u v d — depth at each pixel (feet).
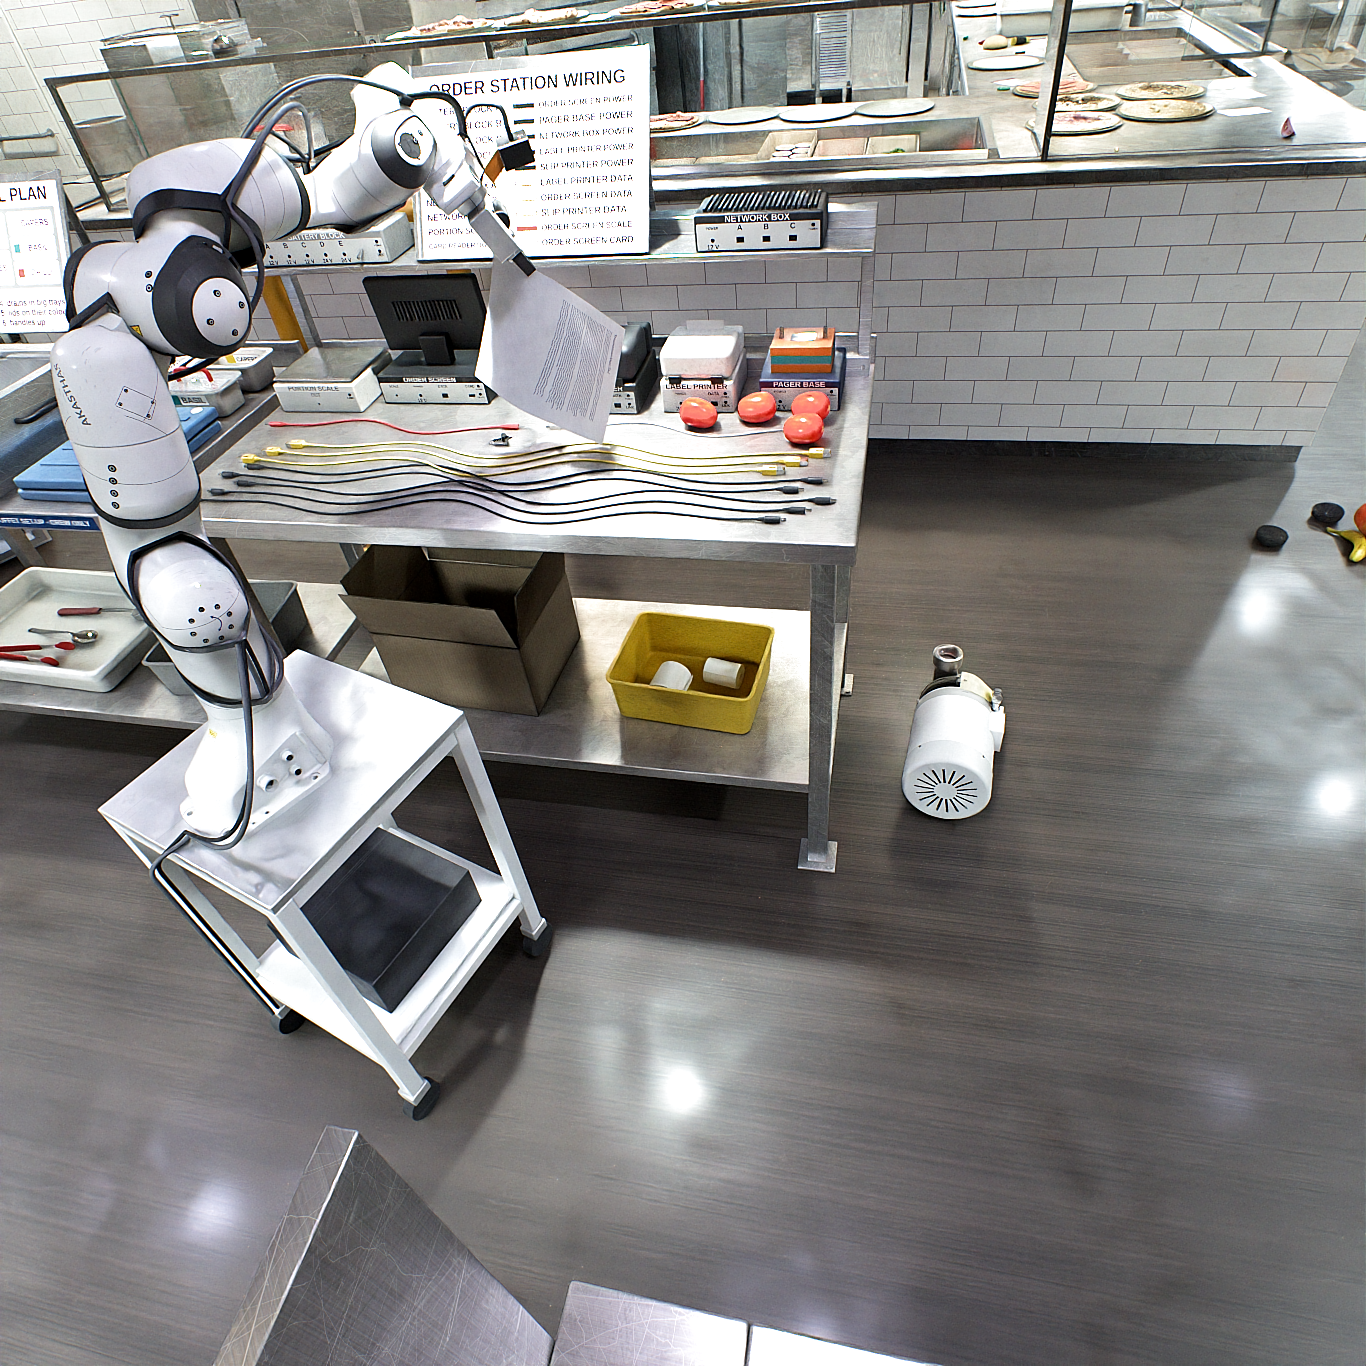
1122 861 5.940
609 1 17.899
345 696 4.530
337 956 4.761
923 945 5.618
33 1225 4.843
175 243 2.923
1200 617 7.697
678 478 4.777
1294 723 6.699
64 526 5.245
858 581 8.543
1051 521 8.998
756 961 5.644
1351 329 8.378
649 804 6.700
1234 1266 4.204
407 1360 1.030
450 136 3.933
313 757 4.083
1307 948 5.358
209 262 2.910
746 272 9.207
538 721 6.422
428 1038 5.459
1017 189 8.173
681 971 5.641
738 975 5.584
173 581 3.195
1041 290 8.727
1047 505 9.222
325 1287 0.850
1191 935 5.495
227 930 4.853
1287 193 7.751
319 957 3.916
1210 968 5.324
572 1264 4.475
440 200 3.924
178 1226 4.776
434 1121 5.076
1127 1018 5.146
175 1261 4.648
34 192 5.950
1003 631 7.801
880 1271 4.330
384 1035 4.503
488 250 5.167
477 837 6.615
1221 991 5.212
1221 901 5.649
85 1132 5.209
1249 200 7.847
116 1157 5.083
